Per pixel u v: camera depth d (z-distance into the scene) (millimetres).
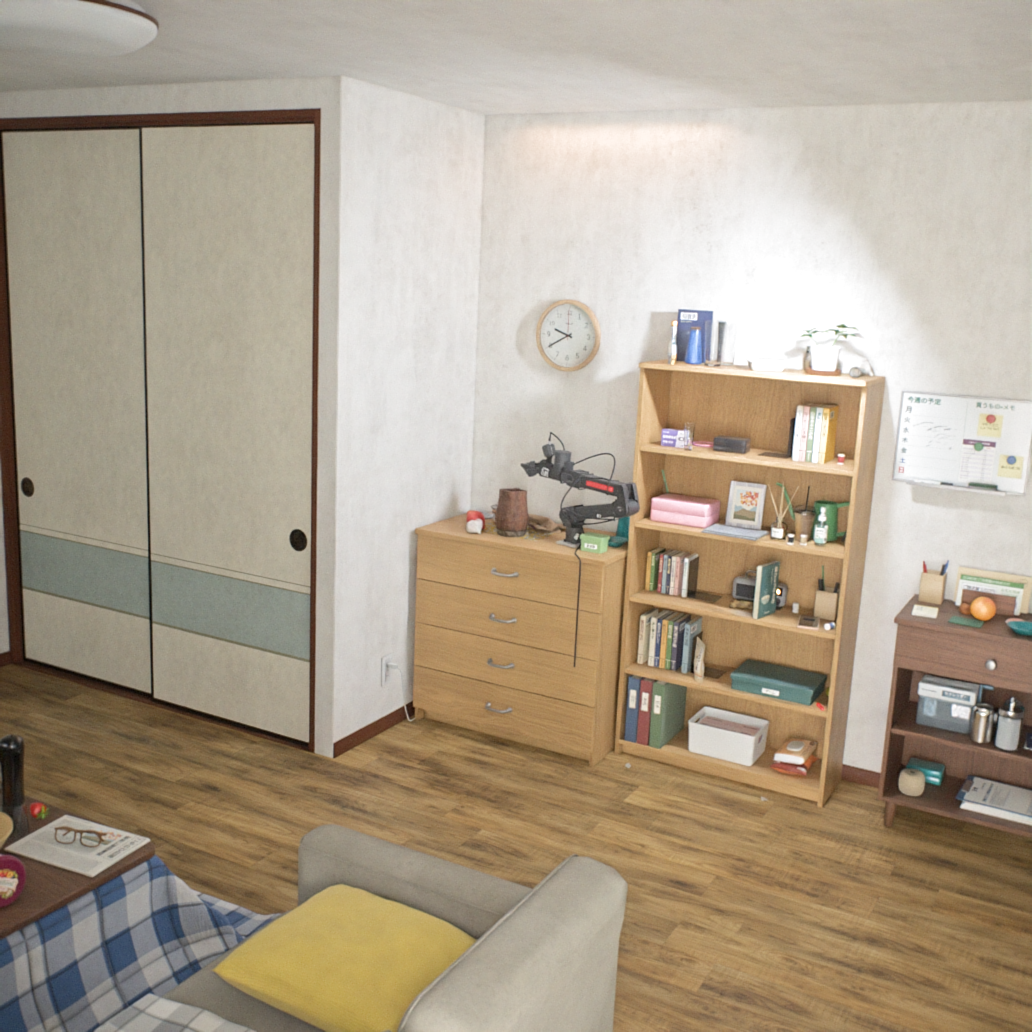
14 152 4672
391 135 4087
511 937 1908
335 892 2425
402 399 4376
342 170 3877
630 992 2978
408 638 4650
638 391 4476
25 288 4769
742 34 2889
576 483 4291
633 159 4336
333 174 3883
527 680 4391
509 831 3804
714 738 4282
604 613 4227
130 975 2732
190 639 4595
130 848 2804
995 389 3855
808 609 4257
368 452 4232
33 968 2521
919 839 3880
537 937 1919
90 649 4933
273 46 3344
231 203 4140
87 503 4796
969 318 3859
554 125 4468
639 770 4320
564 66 3450
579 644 4256
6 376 4884
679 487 4435
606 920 2068
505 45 3170
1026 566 3897
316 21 2969
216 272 4226
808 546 3995
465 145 4511
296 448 4176
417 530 4517
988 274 3809
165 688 4710
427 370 4498
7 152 4692
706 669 4407
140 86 4232
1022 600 3879
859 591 4131
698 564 4406
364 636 4376
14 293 4806
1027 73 3226
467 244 4624
